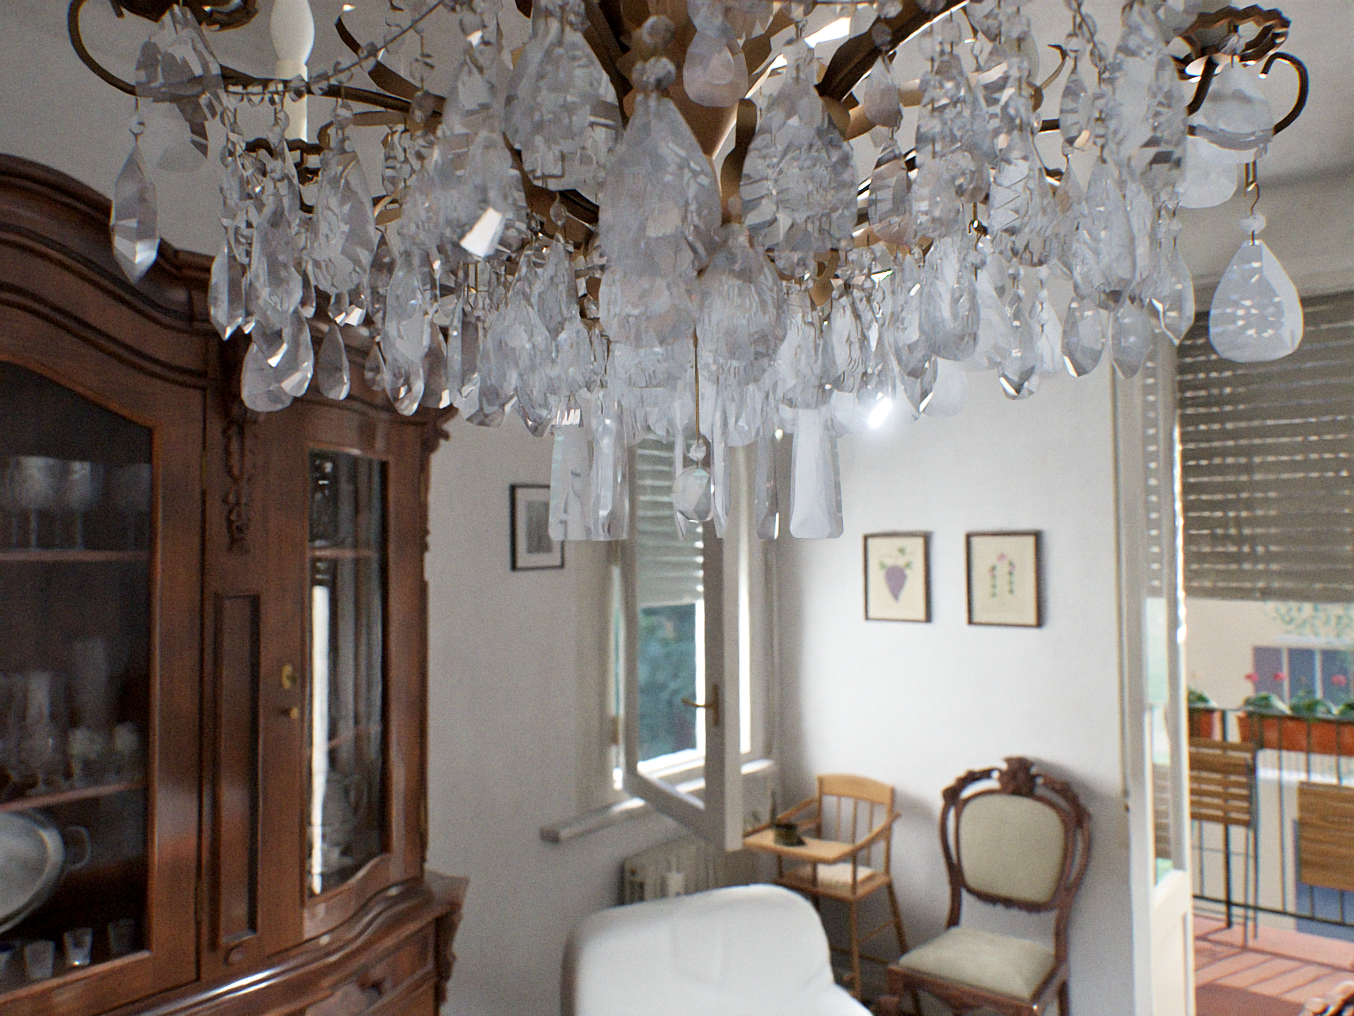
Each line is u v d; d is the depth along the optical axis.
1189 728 5.083
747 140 0.554
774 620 4.462
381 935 2.321
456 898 2.563
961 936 3.516
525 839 3.271
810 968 2.870
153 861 1.899
